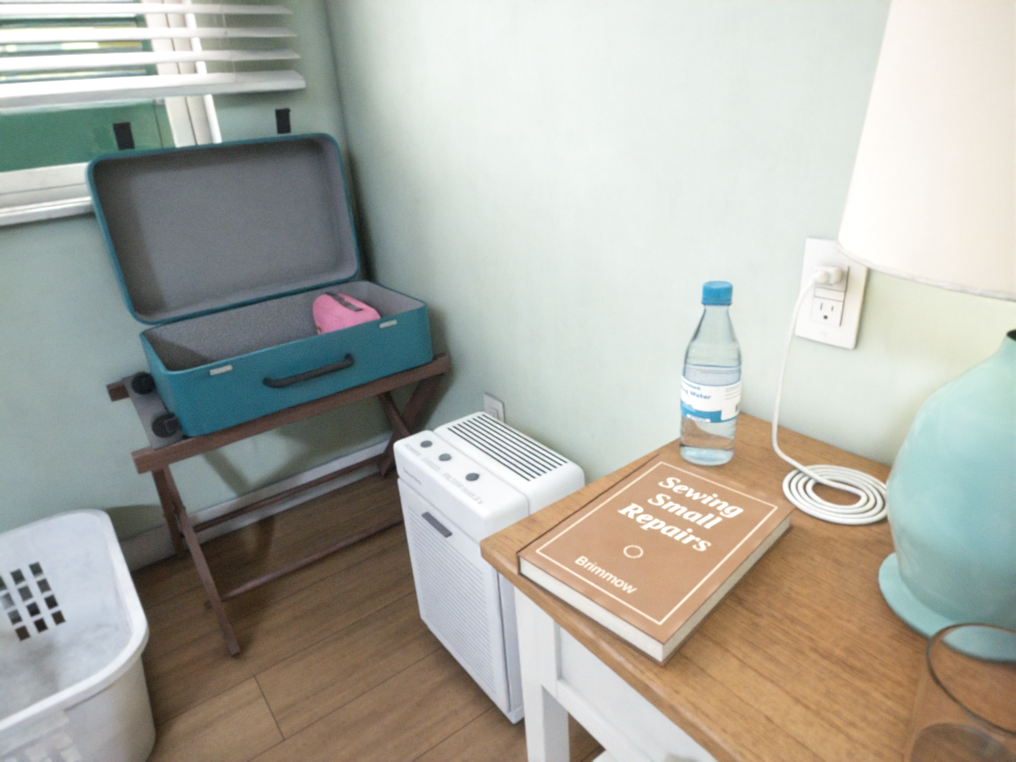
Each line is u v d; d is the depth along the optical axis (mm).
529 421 1264
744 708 428
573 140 933
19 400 1303
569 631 526
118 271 1226
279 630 1332
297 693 1179
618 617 483
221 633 1333
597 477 1136
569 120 927
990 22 289
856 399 699
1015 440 390
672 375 914
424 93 1216
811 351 726
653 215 854
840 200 648
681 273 846
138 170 1283
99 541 1312
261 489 1689
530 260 1104
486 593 972
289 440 1706
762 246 737
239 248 1439
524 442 1075
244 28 1333
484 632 1026
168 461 1082
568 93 912
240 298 1413
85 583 1343
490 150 1102
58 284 1286
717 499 610
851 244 398
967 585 429
